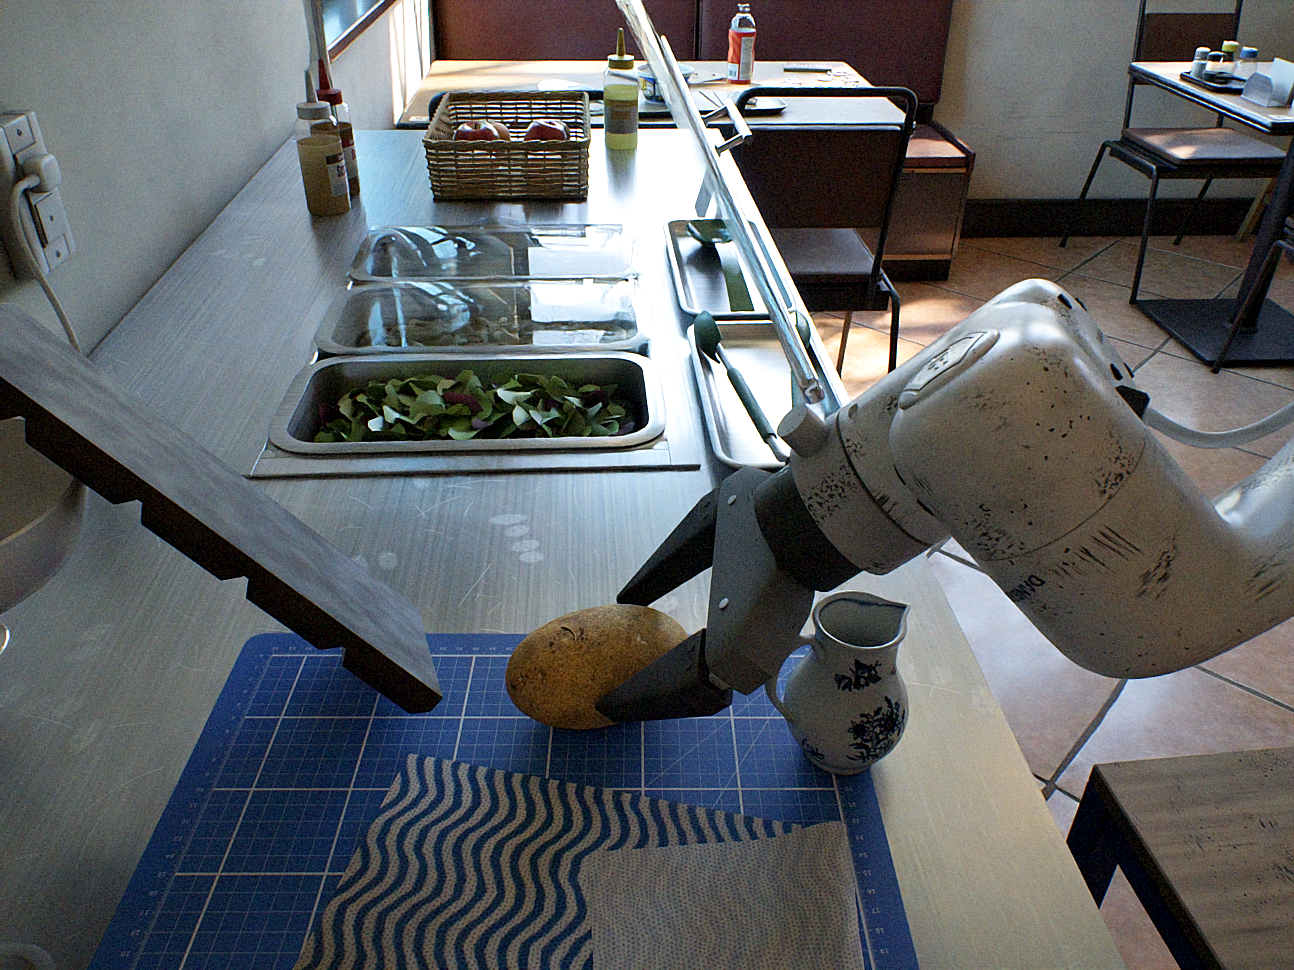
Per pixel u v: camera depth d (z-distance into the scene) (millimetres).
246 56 1419
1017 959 447
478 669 593
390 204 1330
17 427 493
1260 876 625
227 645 611
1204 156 3089
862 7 3309
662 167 1493
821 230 2438
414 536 707
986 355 330
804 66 2823
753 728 557
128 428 492
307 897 465
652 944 445
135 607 639
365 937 447
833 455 438
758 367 936
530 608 644
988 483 328
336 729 552
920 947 451
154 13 1114
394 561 683
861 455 429
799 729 514
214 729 551
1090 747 1689
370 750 540
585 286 1083
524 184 1341
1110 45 3501
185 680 585
